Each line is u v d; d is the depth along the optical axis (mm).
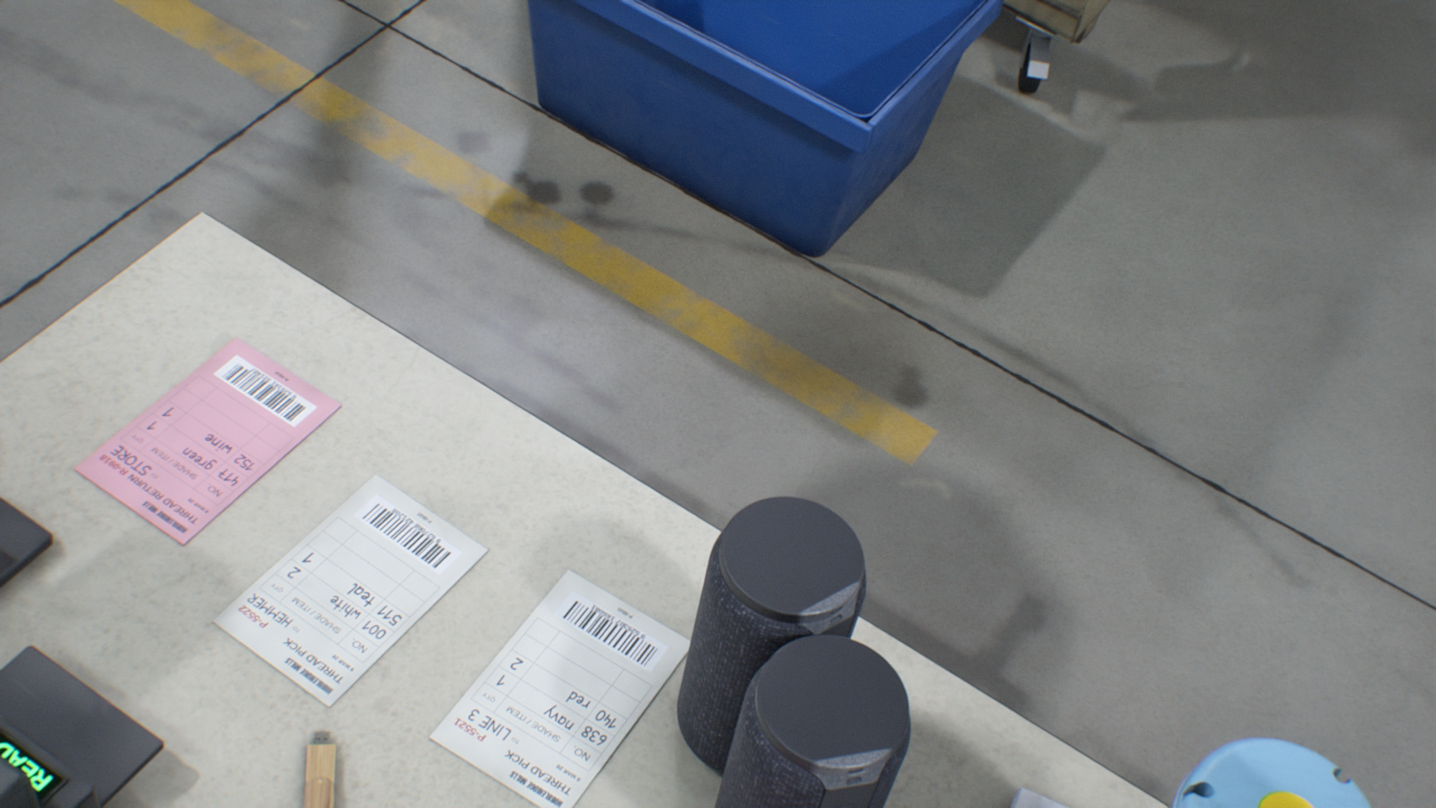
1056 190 2774
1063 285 2643
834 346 2510
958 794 1032
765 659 918
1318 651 2278
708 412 2407
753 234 2632
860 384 2471
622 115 2640
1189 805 796
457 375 1185
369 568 1080
